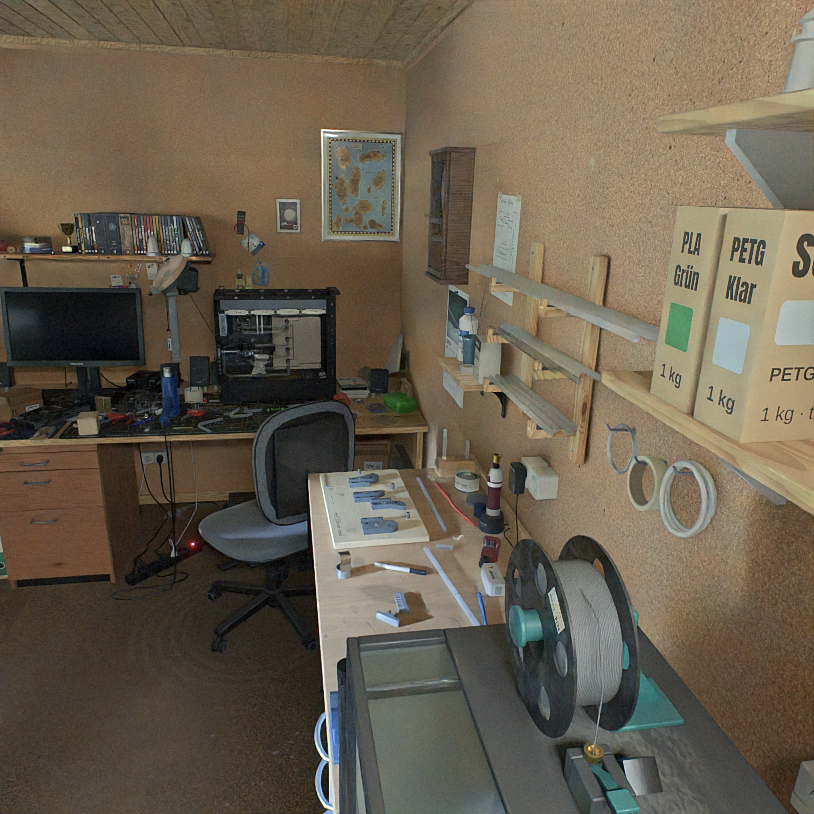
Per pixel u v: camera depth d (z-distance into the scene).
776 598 0.873
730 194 0.941
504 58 1.882
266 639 2.703
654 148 1.131
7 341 3.073
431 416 2.998
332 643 1.384
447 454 2.708
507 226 1.888
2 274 3.325
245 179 3.387
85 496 2.885
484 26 2.059
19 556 2.916
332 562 1.684
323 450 2.418
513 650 0.773
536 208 1.672
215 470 3.843
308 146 3.391
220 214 3.418
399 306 3.734
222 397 3.216
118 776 2.059
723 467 0.973
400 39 2.866
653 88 1.129
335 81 3.320
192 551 3.289
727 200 0.948
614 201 1.274
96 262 3.384
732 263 0.600
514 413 1.880
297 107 3.326
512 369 1.886
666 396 0.712
